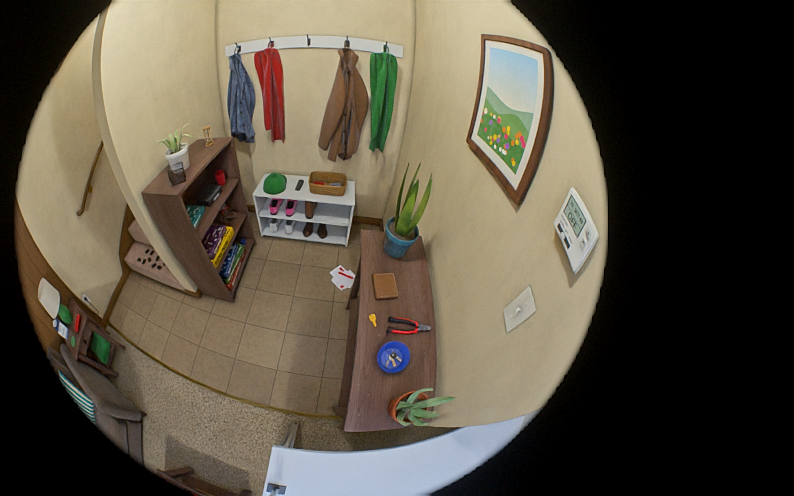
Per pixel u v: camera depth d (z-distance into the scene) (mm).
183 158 951
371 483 198
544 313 180
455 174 723
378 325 706
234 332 1397
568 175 142
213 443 678
